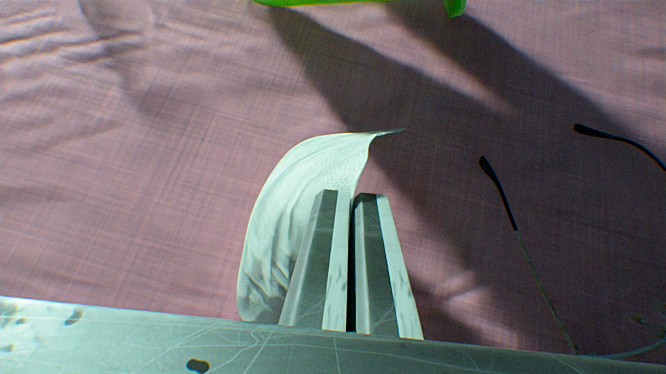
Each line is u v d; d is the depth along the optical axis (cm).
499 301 24.7
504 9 34.3
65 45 29.8
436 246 25.8
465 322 24.1
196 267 24.3
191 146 27.4
